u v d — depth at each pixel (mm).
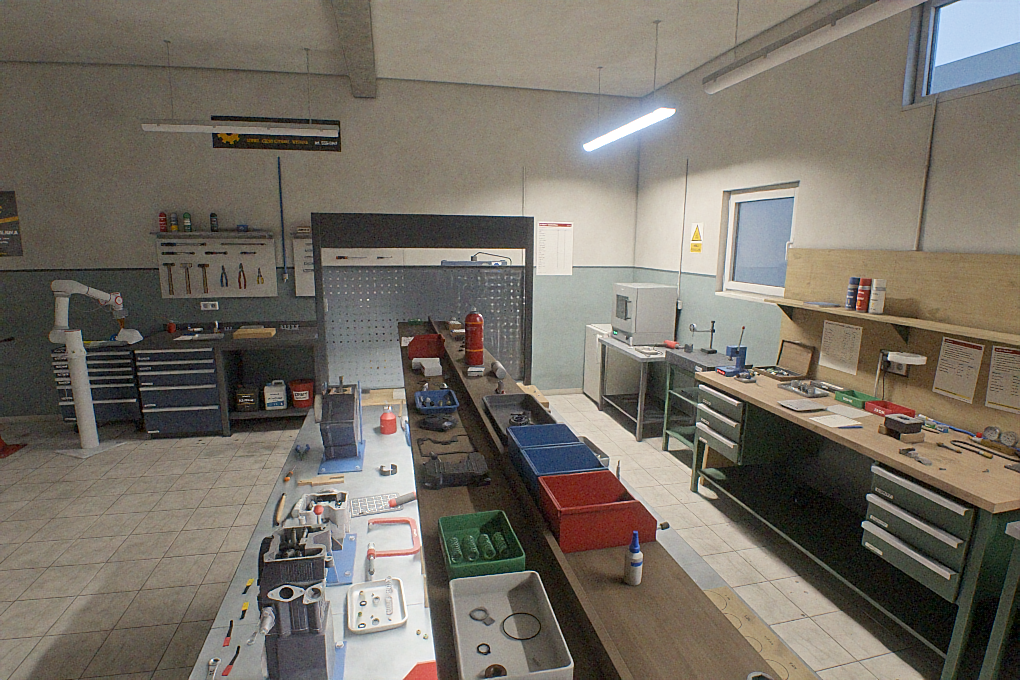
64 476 3915
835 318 3318
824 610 2574
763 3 3416
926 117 2699
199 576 2787
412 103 5301
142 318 5117
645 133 5775
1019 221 2294
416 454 1079
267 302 5358
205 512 3458
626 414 5082
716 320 4636
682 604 632
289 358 5514
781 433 3330
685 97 4966
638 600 640
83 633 2332
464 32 4033
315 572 954
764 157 3948
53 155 4674
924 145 2720
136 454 4365
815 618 2518
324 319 2772
